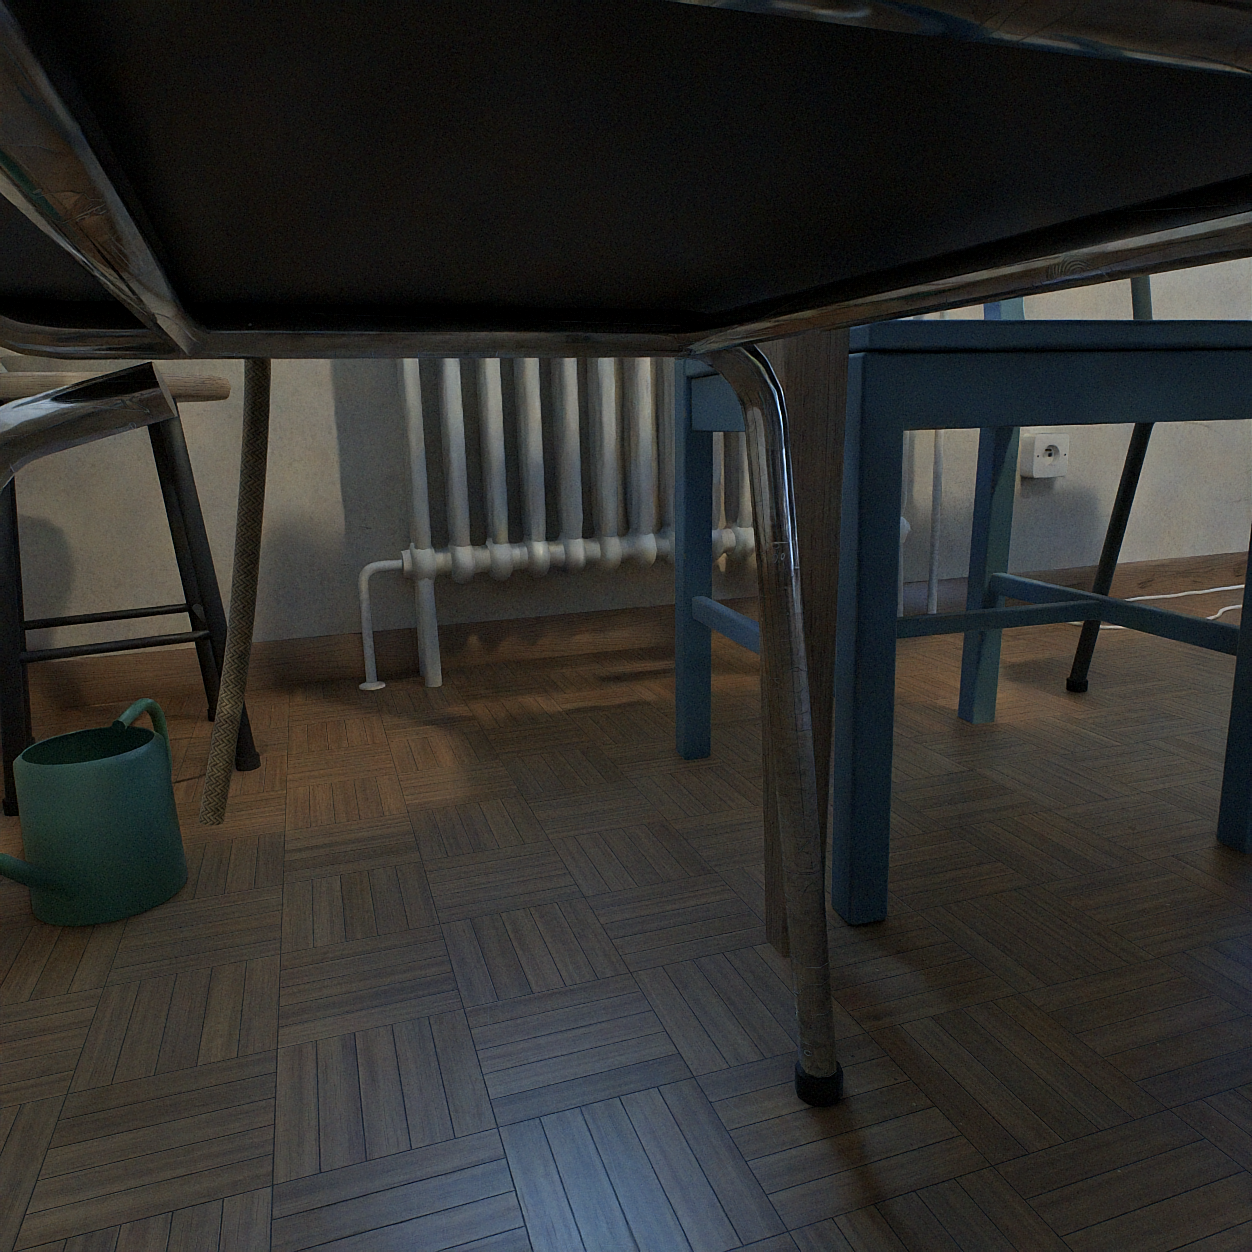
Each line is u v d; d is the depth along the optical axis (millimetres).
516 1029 628
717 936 734
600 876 836
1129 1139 519
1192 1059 581
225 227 237
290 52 128
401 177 194
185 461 1059
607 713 1301
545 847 896
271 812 996
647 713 1296
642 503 1507
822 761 675
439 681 1455
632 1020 634
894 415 663
